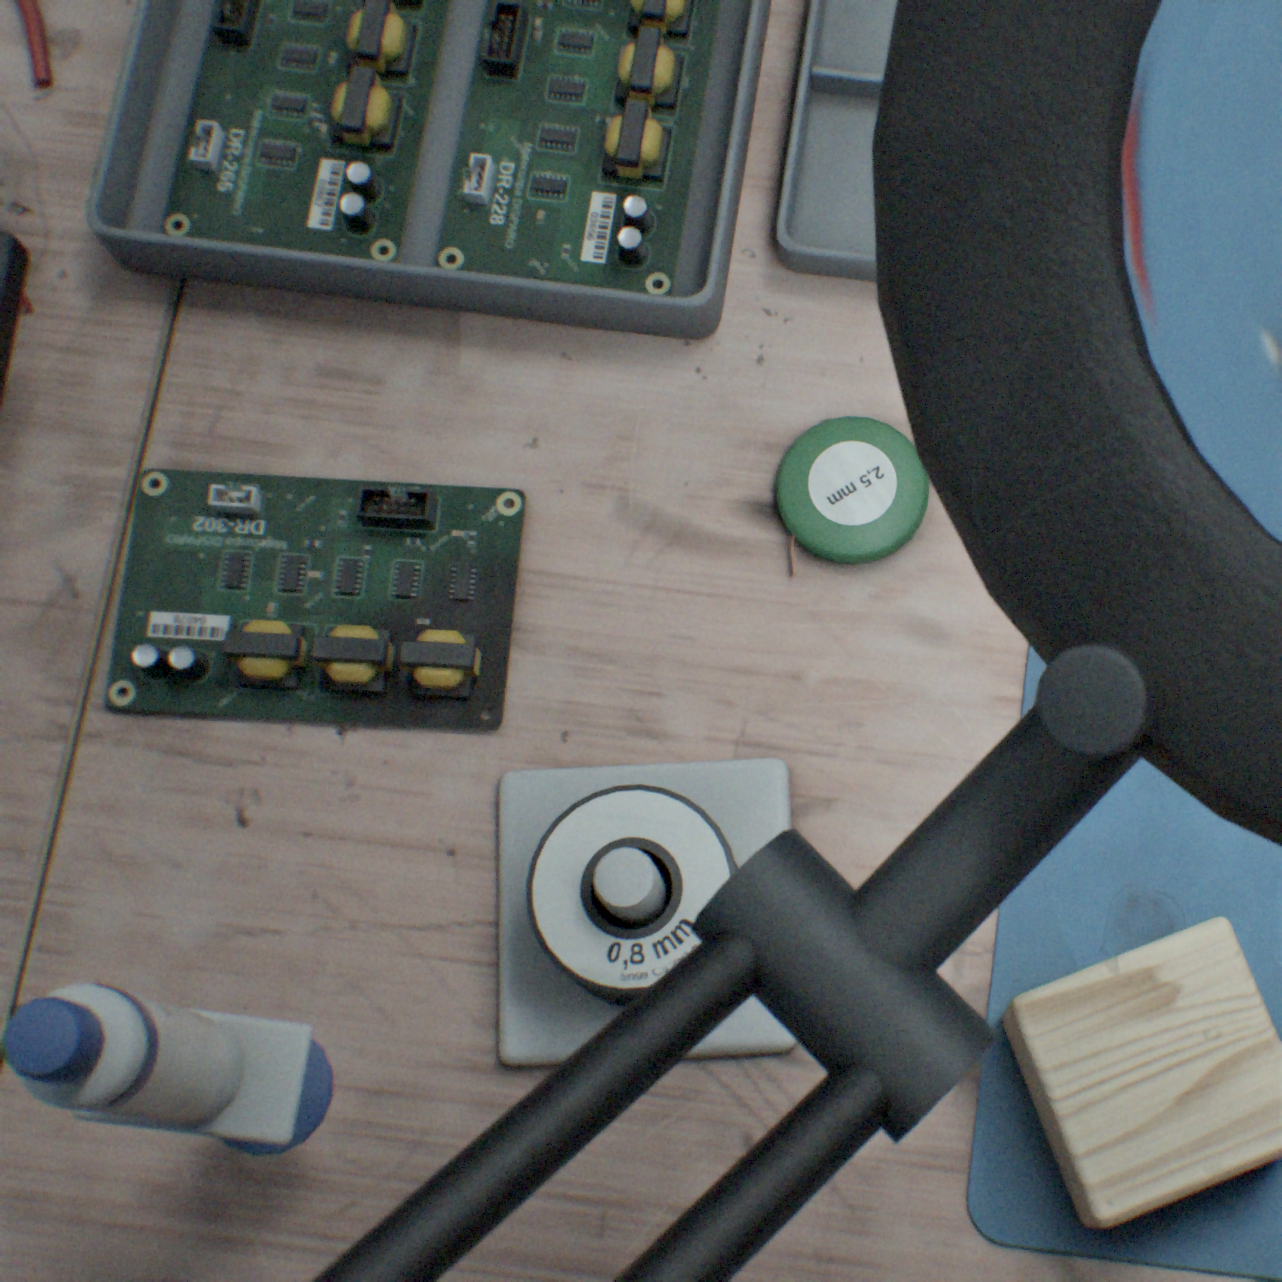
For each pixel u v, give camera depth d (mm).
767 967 261
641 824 559
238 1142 530
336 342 638
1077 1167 534
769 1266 571
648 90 639
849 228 647
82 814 599
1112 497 247
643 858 539
